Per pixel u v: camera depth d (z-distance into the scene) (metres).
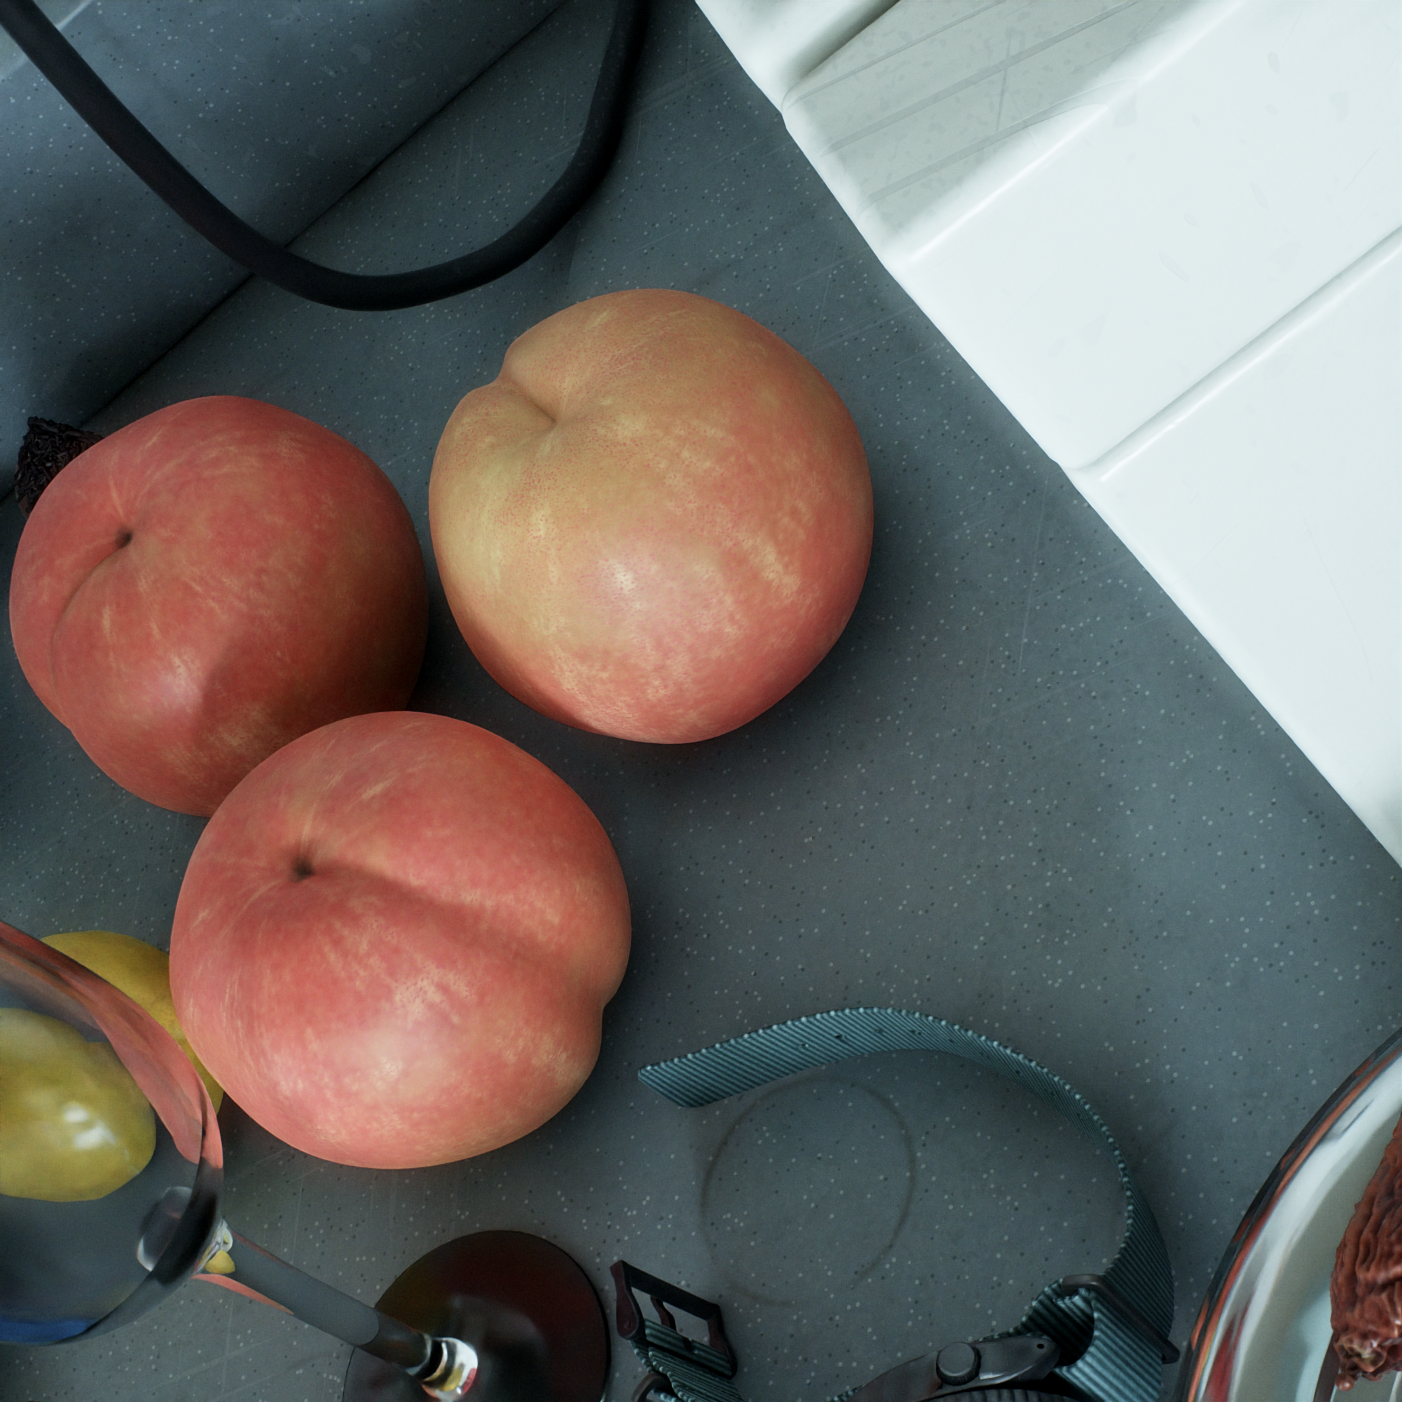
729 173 0.711
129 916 0.707
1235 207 0.320
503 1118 0.591
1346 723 0.388
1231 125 0.312
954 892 0.602
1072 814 0.596
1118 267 0.320
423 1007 0.571
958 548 0.635
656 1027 0.623
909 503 0.646
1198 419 0.340
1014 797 0.604
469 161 0.756
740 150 0.713
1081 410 0.332
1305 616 0.370
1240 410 0.341
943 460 0.647
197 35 0.725
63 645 0.647
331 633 0.644
